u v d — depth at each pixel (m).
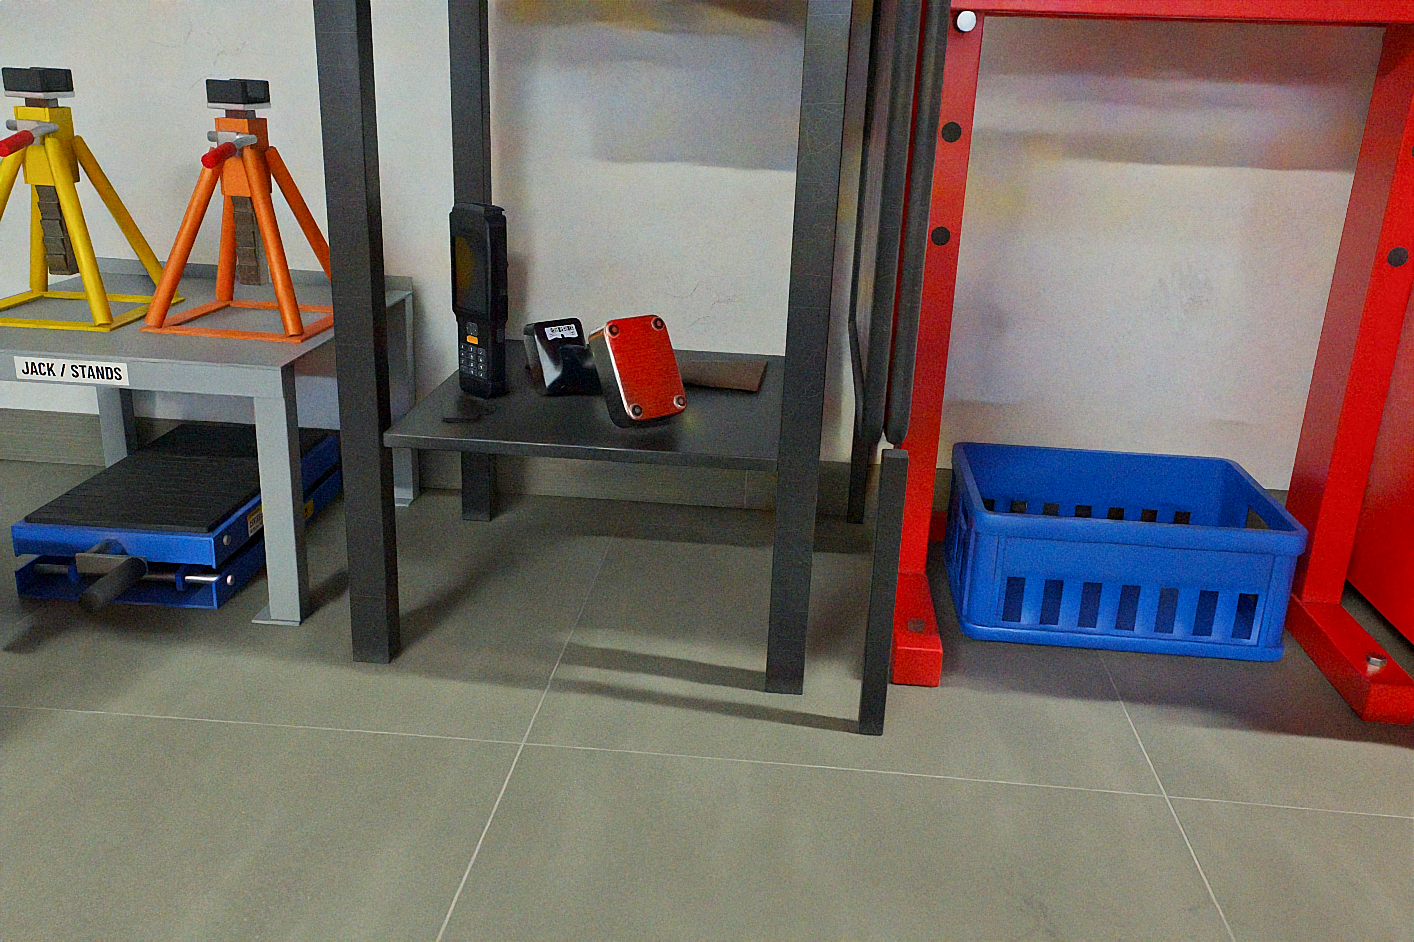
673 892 0.997
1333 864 1.074
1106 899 1.013
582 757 1.178
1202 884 1.038
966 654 1.416
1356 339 1.385
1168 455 1.628
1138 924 0.986
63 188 1.430
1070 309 1.714
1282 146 1.627
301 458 1.701
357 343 1.225
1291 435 1.745
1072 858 1.063
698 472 1.827
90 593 1.293
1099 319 1.715
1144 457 1.626
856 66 1.636
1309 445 1.489
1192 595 1.403
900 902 0.997
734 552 1.675
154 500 1.506
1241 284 1.685
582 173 1.708
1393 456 1.468
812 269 1.166
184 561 1.436
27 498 1.759
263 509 1.377
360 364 1.232
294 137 1.725
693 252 1.730
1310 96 1.606
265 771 1.137
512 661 1.355
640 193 1.710
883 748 1.216
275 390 1.328
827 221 1.151
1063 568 1.406
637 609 1.492
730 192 1.700
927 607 1.424
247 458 1.667
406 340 1.731
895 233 1.073
